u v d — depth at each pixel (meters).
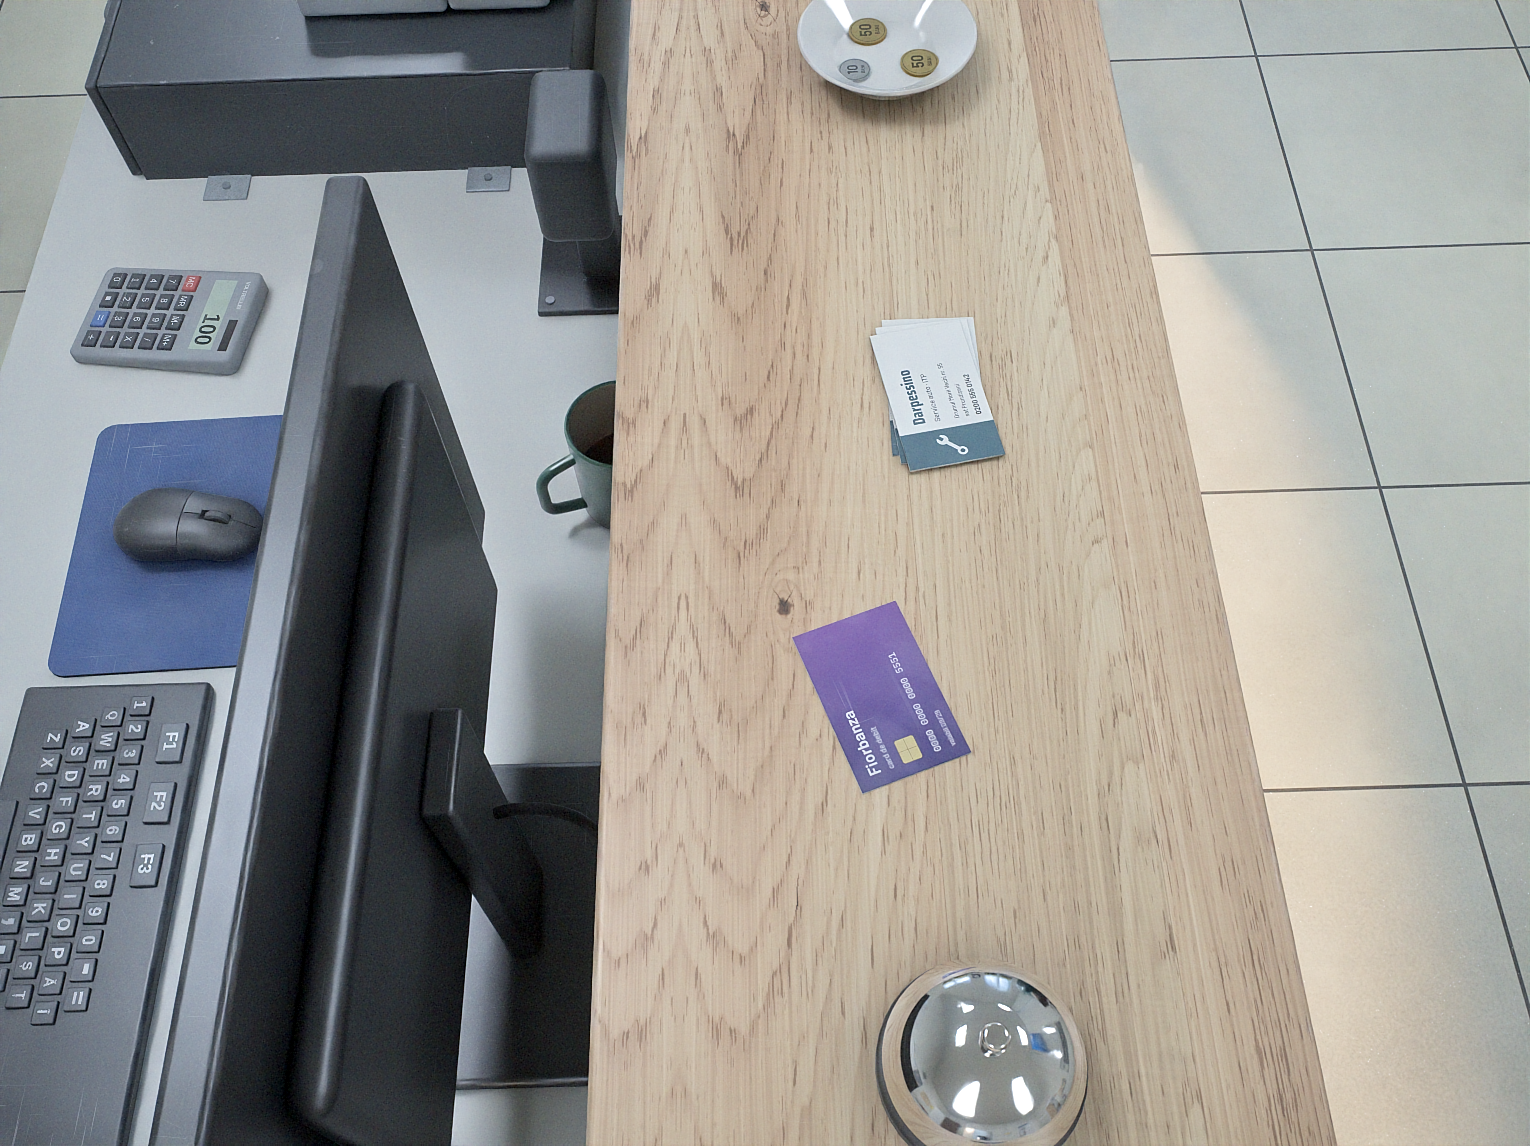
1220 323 2.175
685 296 0.791
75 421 1.176
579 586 1.087
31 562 1.108
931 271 0.796
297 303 1.235
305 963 0.593
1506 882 1.729
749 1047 0.587
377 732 0.646
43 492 1.141
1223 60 2.467
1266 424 2.078
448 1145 0.748
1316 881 1.735
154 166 1.301
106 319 1.212
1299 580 1.946
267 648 0.591
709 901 0.618
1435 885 1.729
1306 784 1.798
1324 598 1.931
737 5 0.913
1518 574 1.943
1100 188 0.825
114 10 1.271
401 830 0.675
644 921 0.614
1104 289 0.787
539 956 0.933
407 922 0.681
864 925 0.611
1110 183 0.827
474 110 1.253
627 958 0.606
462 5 1.241
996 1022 0.530
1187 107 2.411
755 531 0.713
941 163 0.838
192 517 1.079
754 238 0.812
